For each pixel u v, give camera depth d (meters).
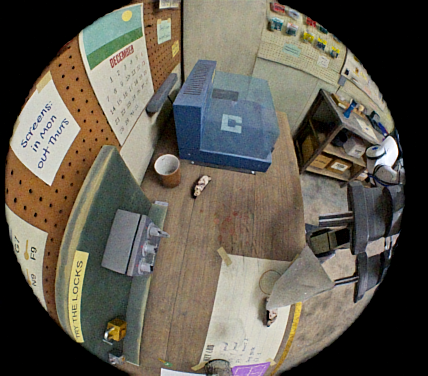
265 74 1.215
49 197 0.174
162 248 0.468
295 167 0.631
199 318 0.377
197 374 0.266
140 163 0.543
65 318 0.119
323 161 1.469
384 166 0.228
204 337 0.348
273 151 0.662
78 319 0.150
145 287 0.396
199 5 0.375
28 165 0.123
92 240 0.226
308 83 1.156
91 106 0.229
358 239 0.161
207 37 0.543
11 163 0.082
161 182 0.535
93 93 0.221
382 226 0.137
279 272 0.443
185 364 0.292
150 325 0.356
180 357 0.307
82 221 0.200
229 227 0.508
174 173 0.483
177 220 0.511
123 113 0.336
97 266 0.239
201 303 0.399
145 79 0.388
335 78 0.965
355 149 1.172
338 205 1.572
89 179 0.229
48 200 0.172
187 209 0.529
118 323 0.262
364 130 0.918
